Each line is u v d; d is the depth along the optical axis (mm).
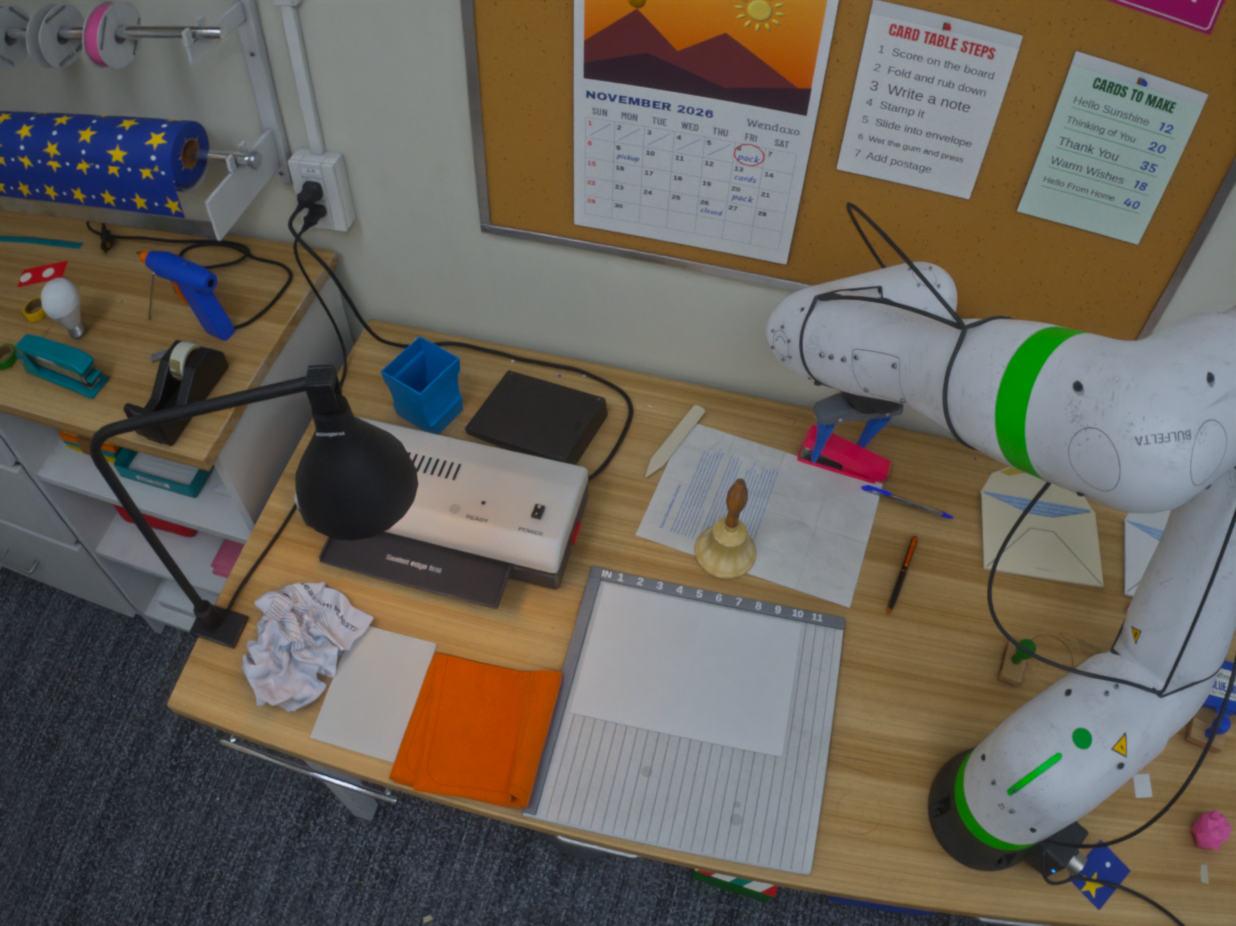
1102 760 789
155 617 1805
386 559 1130
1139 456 566
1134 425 568
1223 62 773
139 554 1603
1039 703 850
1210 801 992
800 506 1253
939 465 1306
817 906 1610
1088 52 822
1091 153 909
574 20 947
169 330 1223
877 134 972
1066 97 867
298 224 1322
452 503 1130
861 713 1074
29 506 1466
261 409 1237
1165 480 564
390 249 1322
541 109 1057
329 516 830
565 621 1136
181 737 1745
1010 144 937
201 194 1313
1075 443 612
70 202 1167
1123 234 976
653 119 1028
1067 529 1239
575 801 989
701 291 1249
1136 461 568
